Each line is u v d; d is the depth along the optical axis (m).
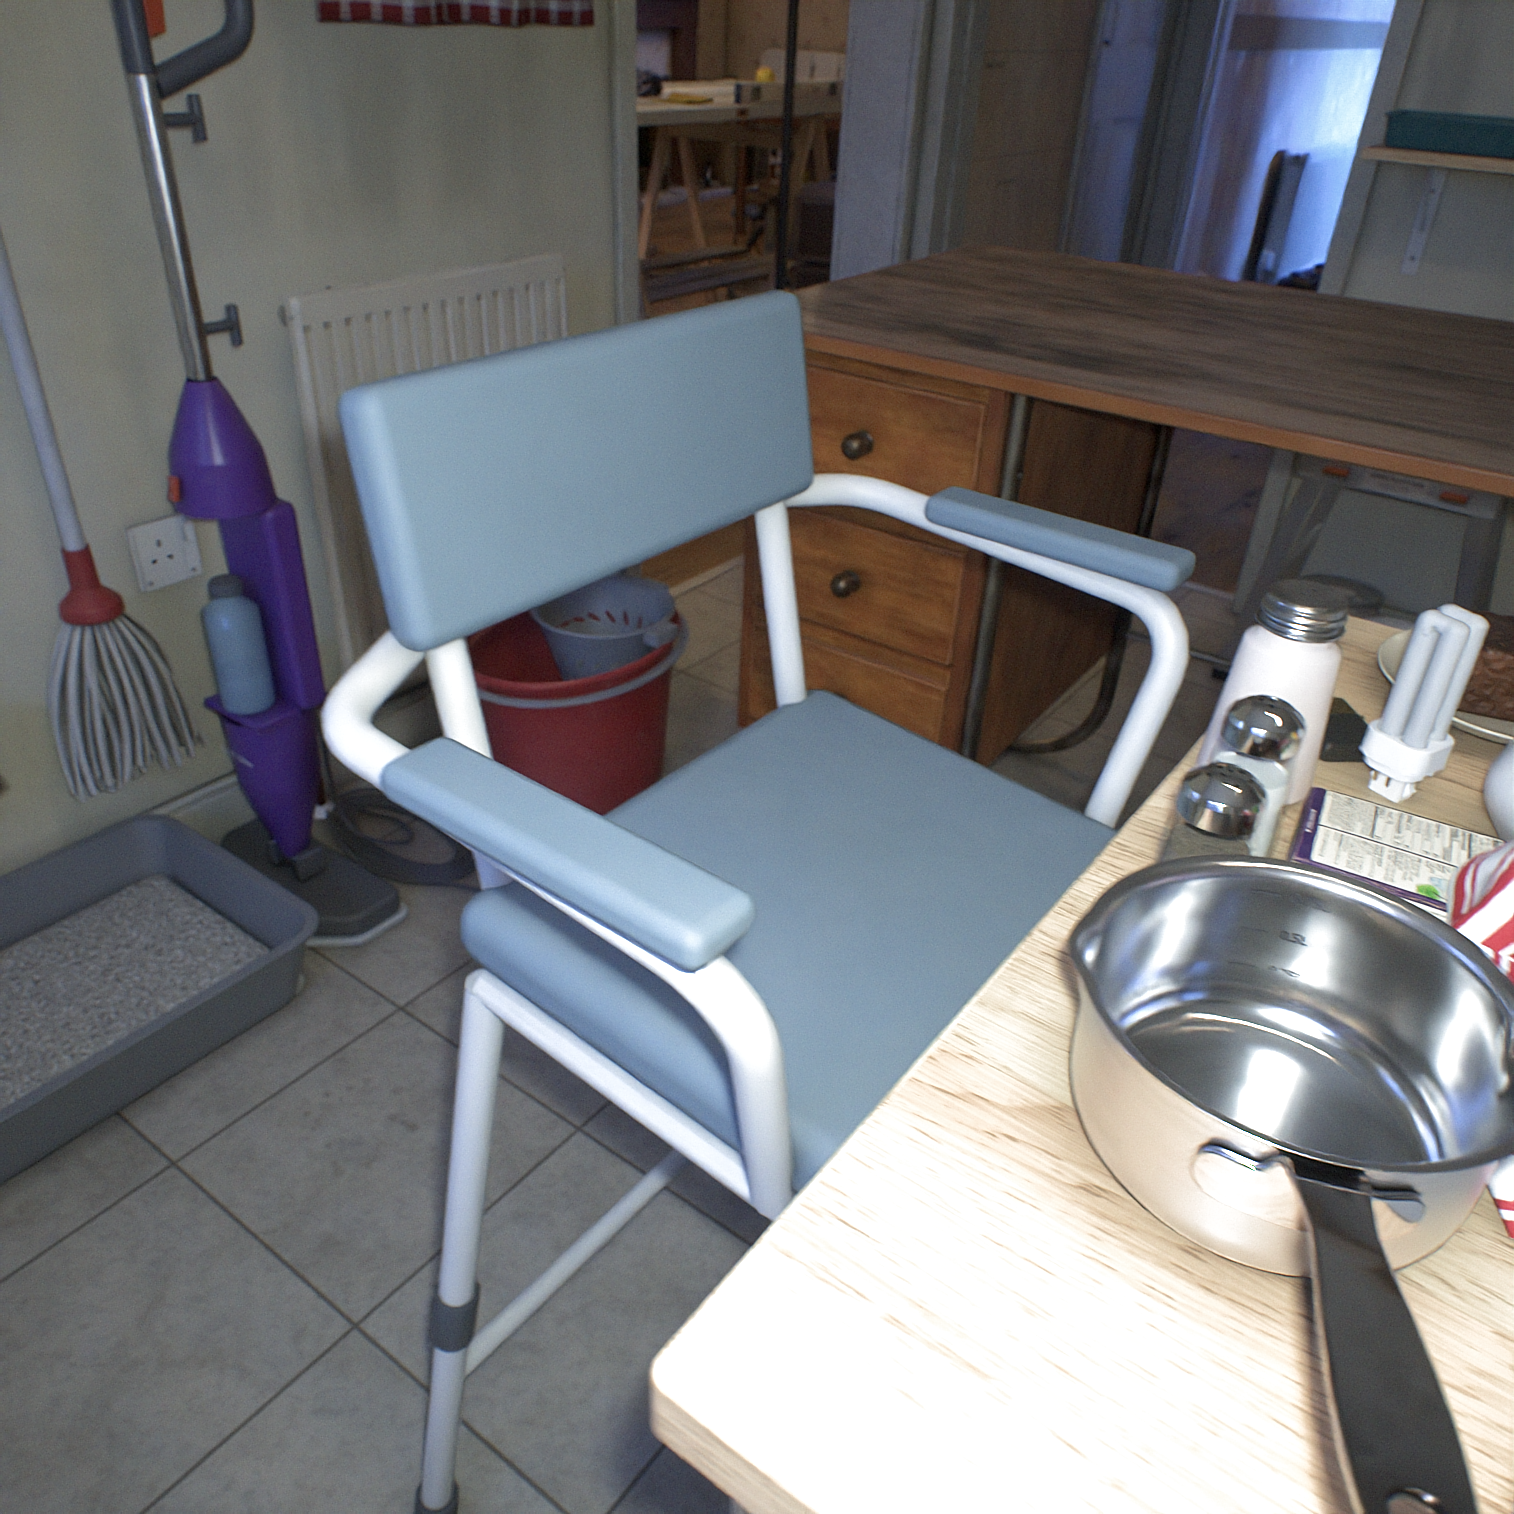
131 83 1.173
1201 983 0.483
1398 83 2.086
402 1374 1.124
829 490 0.850
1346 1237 0.314
